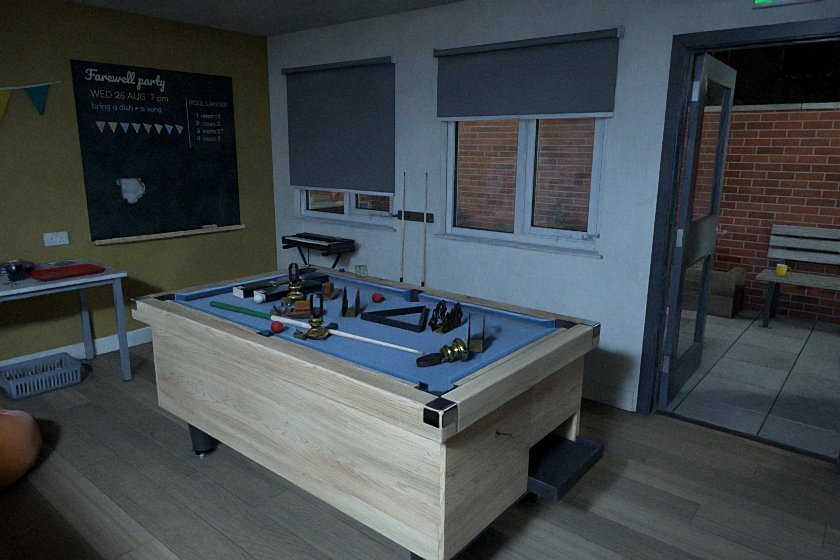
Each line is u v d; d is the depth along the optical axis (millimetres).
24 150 3789
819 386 3868
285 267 5429
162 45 4375
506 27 3593
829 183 5113
